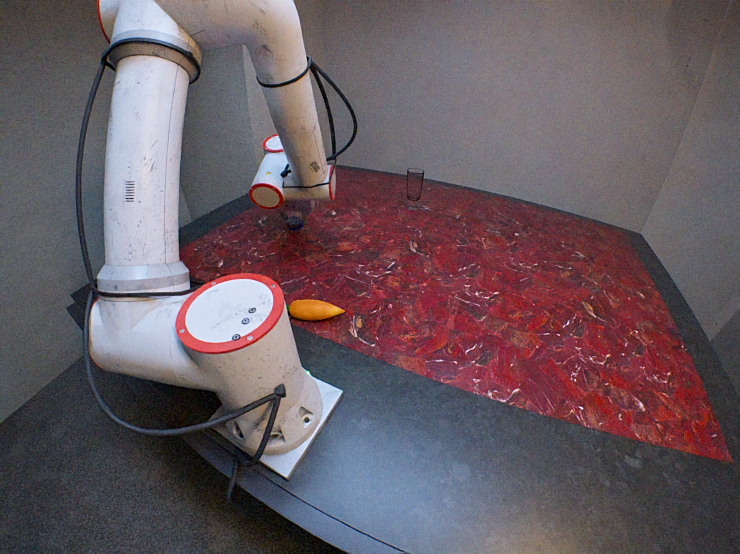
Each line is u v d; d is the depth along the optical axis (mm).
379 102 1438
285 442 335
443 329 560
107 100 1039
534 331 555
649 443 339
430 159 1505
